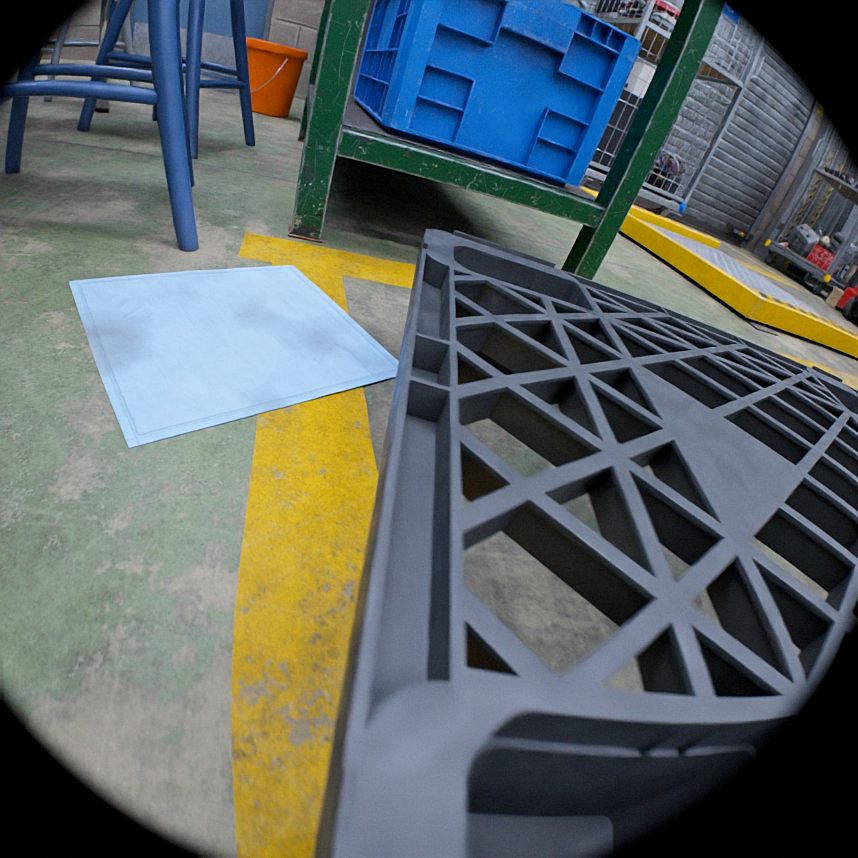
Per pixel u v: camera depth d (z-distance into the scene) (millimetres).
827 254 3094
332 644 246
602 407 308
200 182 822
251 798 176
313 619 255
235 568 266
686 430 289
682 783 167
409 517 198
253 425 365
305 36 2451
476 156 770
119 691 194
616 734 134
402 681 142
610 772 152
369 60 955
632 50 666
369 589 140
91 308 421
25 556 227
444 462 210
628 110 2095
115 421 325
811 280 3936
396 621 159
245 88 1080
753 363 484
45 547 236
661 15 1811
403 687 141
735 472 265
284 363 440
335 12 532
